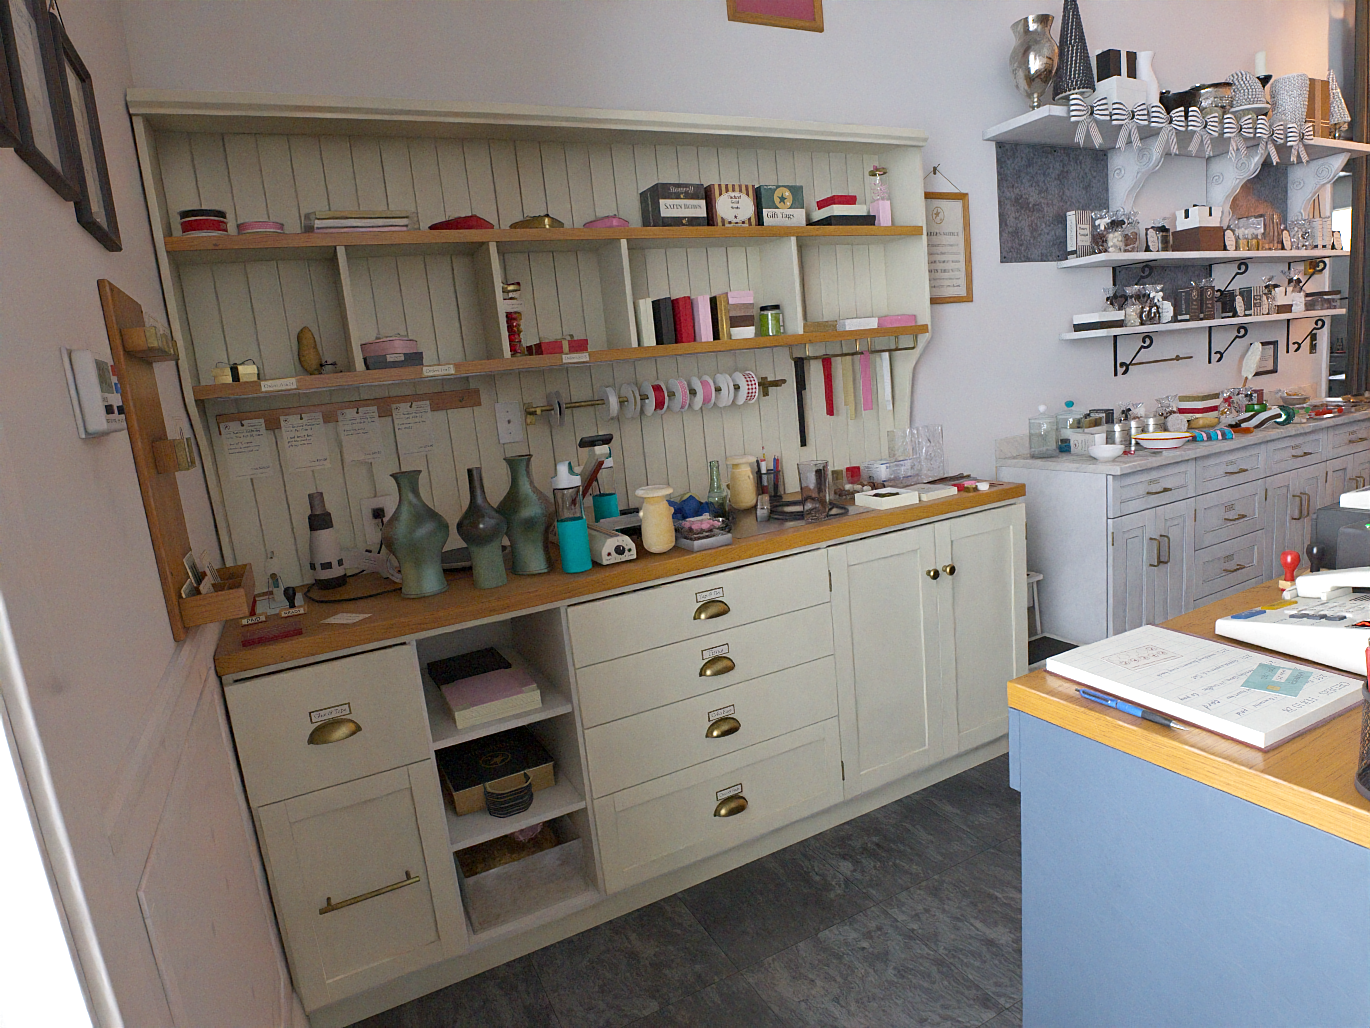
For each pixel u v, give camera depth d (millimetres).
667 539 1910
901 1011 1603
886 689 2235
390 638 1593
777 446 2624
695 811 1987
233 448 1891
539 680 1997
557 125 1968
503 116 1898
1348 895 673
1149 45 3277
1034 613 2947
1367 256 4077
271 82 1863
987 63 2875
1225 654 959
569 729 1886
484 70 2083
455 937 1726
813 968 1749
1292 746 768
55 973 537
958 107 2835
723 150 2412
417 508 1738
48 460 712
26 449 658
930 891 1962
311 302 1947
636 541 2121
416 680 1626
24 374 686
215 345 1863
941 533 2253
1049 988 1016
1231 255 3339
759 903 1988
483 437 2180
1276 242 3556
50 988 537
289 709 1520
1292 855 713
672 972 1781
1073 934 966
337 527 2035
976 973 1681
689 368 2444
